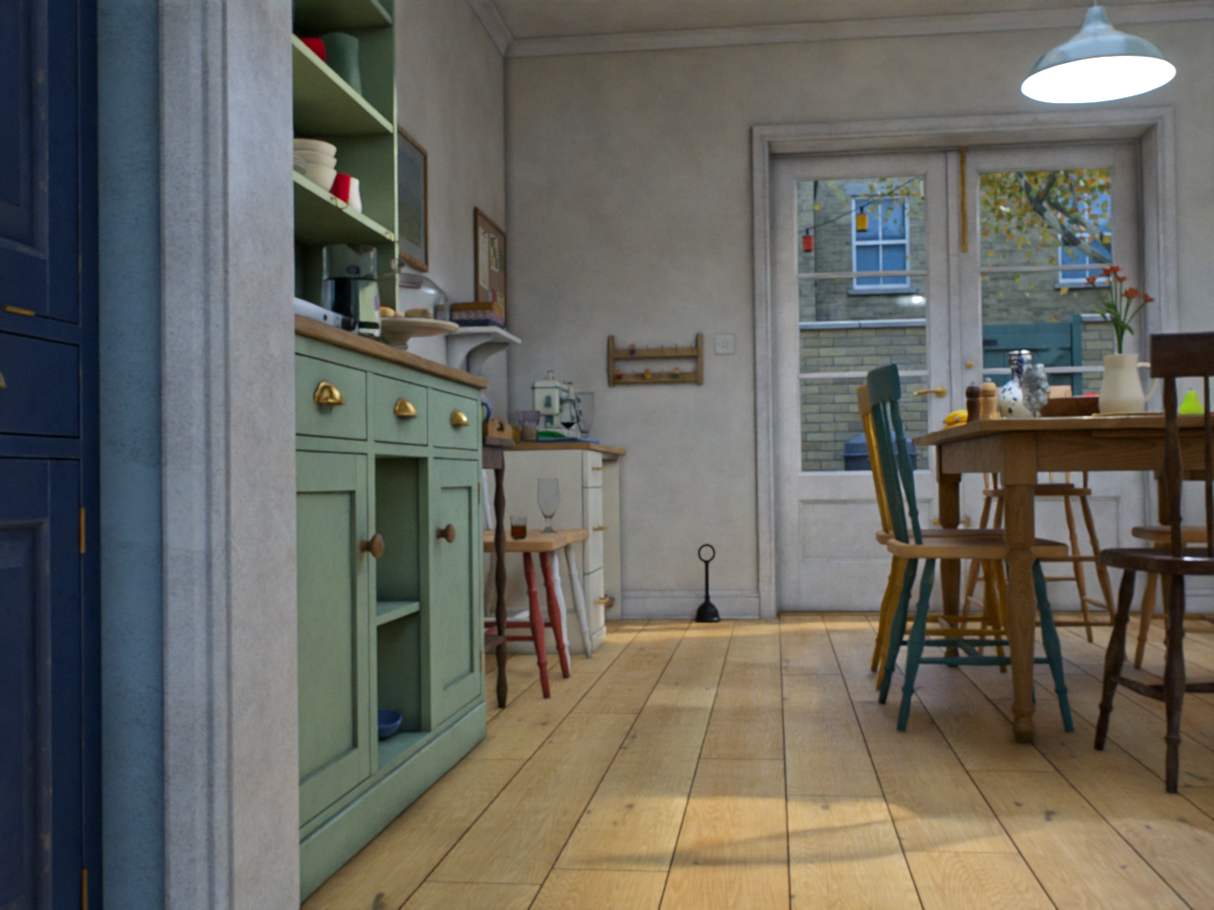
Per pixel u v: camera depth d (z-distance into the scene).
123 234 1.500
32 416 1.362
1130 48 3.460
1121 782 2.635
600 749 3.028
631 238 5.866
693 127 5.840
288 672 1.641
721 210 5.818
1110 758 2.857
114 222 1.502
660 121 5.859
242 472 1.509
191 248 1.469
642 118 5.869
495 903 1.935
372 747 2.310
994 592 4.074
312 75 2.761
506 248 5.860
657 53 5.866
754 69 5.811
